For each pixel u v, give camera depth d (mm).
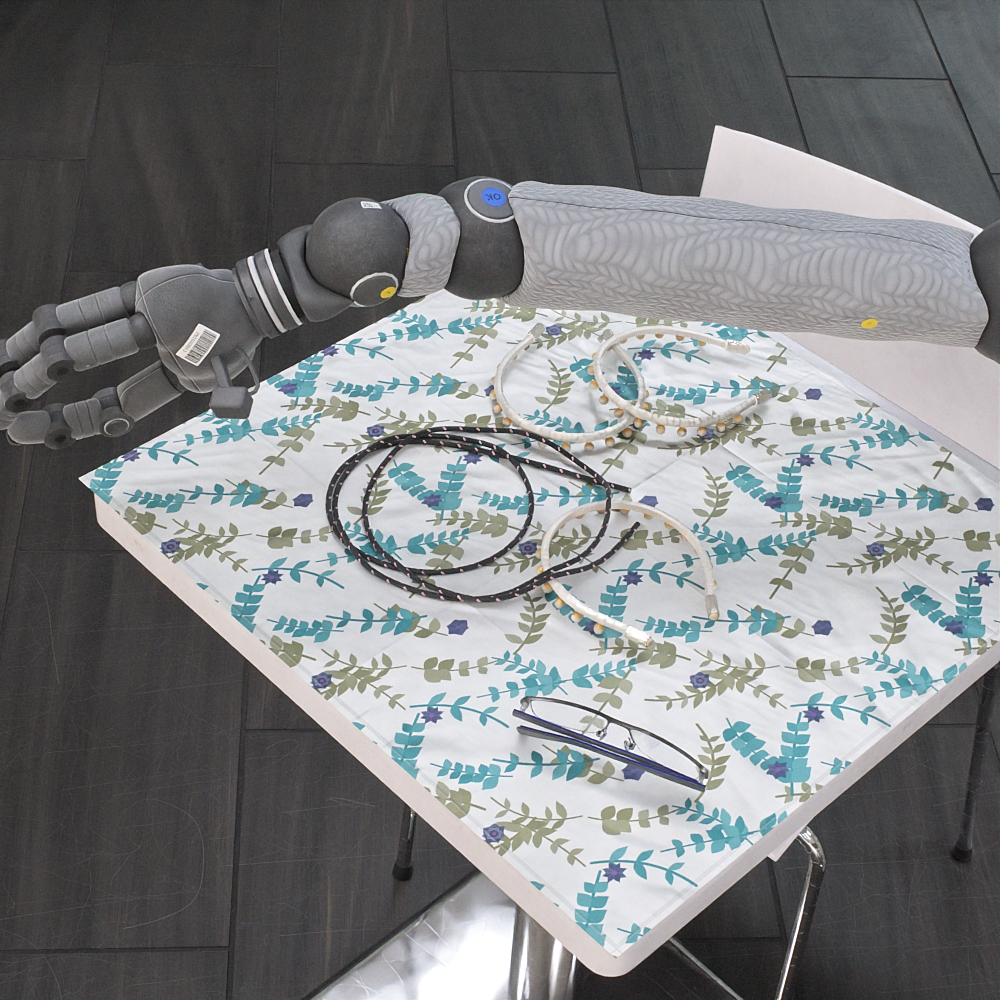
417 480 1535
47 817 2219
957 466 1583
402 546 1480
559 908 1254
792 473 1566
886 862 2237
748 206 1434
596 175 3245
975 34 3667
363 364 1637
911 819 2285
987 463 1590
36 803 2232
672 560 1485
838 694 1393
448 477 1540
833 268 1411
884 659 1421
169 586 1484
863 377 1912
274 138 3277
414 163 3242
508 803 1305
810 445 1592
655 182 3240
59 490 2616
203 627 2447
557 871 1266
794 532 1515
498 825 1291
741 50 3574
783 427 1607
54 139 3236
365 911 2149
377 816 2245
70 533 2557
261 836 2216
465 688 1378
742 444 1588
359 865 2194
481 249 1382
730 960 2128
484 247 1382
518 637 1417
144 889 2154
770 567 1485
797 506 1537
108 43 3473
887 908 2190
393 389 1615
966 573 1492
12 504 2591
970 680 1451
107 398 1429
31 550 2531
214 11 3573
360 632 1412
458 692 1375
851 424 1615
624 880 1264
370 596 1439
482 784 1316
